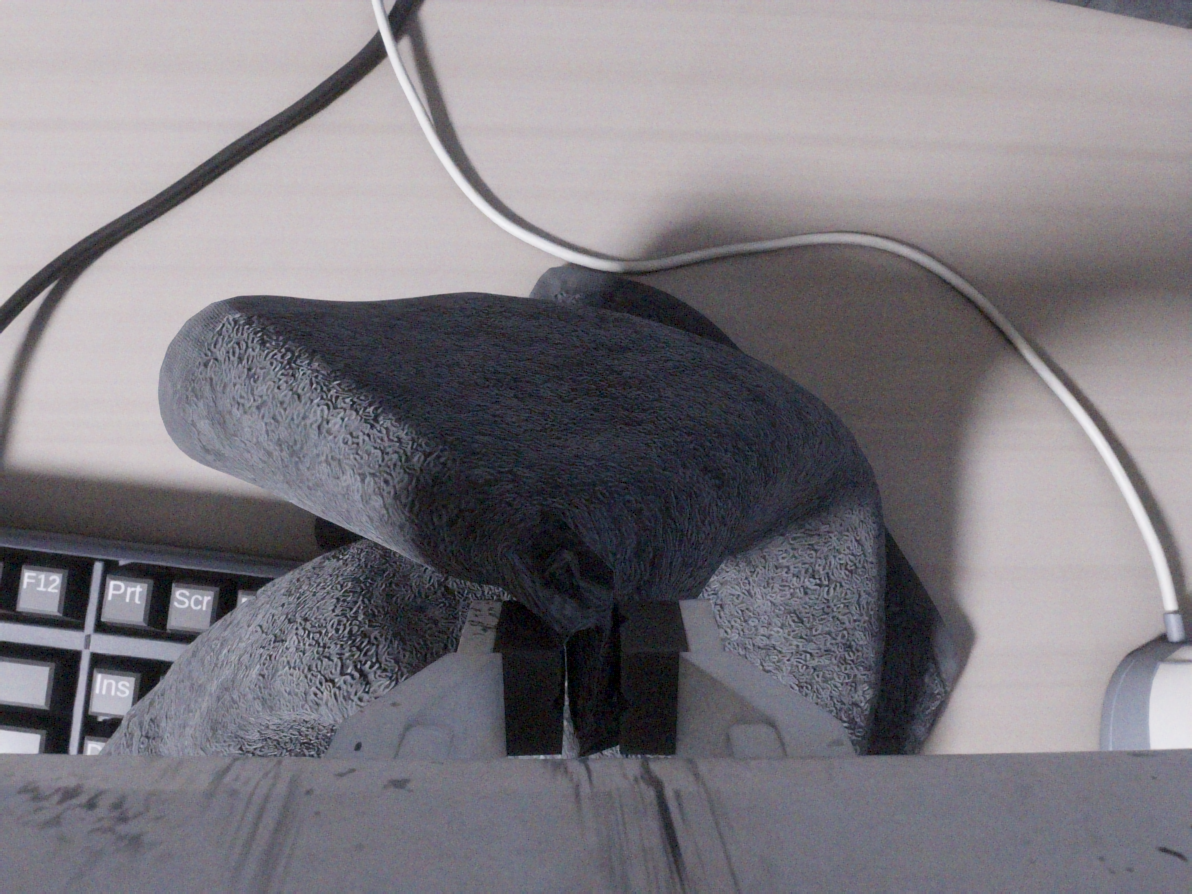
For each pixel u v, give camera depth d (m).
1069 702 0.256
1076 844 0.062
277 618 0.180
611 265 0.267
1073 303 0.279
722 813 0.066
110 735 0.213
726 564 0.209
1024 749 0.253
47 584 0.213
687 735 0.107
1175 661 0.240
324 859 0.061
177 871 0.060
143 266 0.263
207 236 0.266
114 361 0.258
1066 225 0.283
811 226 0.278
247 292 0.264
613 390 0.169
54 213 0.264
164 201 0.262
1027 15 0.297
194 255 0.265
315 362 0.150
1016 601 0.261
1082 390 0.274
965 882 0.059
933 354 0.273
